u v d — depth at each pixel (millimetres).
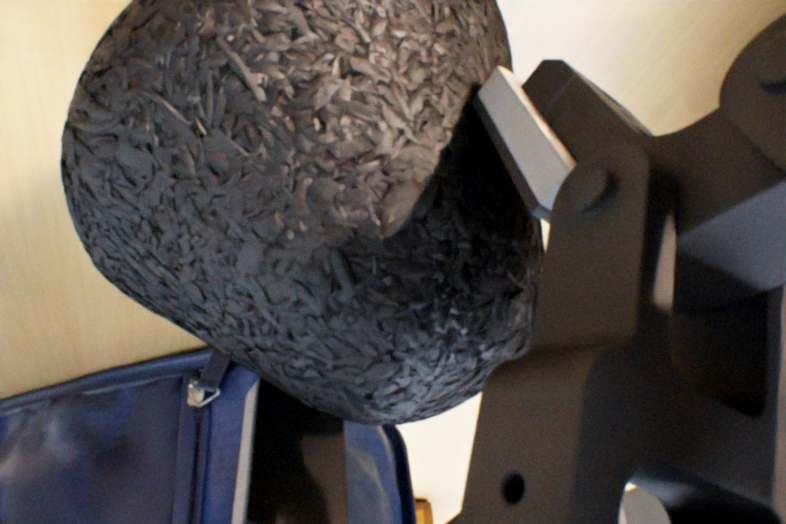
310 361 97
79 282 218
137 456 248
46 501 247
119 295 228
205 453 234
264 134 86
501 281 94
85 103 91
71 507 240
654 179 55
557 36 140
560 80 83
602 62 147
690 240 55
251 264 91
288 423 127
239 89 85
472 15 102
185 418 246
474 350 96
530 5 133
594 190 57
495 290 94
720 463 51
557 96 82
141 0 88
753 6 136
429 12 95
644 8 135
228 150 87
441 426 380
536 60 145
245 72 85
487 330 95
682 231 55
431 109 90
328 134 86
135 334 255
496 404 52
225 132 87
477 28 102
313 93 85
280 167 87
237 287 95
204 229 92
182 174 90
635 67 149
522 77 150
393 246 88
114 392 271
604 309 52
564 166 67
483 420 52
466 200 91
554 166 69
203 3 84
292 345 97
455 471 477
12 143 160
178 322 120
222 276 95
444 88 92
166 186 91
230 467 225
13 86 144
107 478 242
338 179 87
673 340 68
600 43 142
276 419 126
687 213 55
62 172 101
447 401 106
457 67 95
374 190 87
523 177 73
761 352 59
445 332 92
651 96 157
